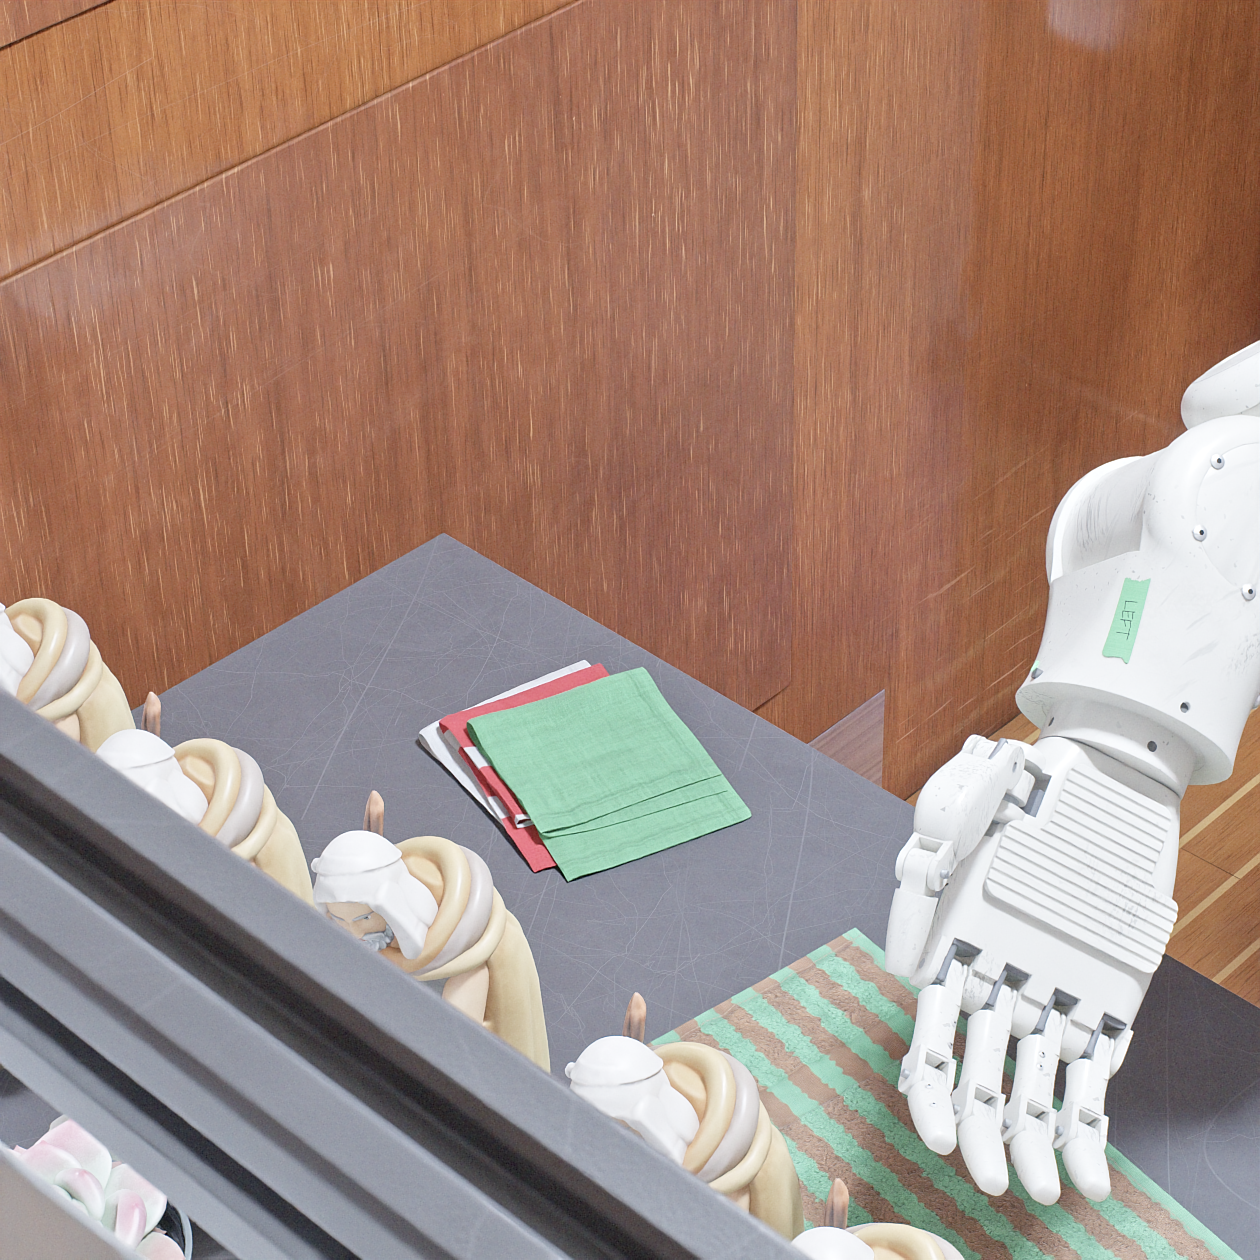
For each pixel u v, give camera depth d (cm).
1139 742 111.3
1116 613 111.5
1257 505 111.6
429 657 161.4
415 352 186.2
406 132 178.1
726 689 225.3
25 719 29.1
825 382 219.6
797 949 143.9
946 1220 130.3
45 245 162.4
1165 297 259.5
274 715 158.0
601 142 190.9
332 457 184.5
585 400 199.9
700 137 197.8
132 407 171.0
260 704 158.7
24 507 168.1
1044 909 110.2
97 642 176.3
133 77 162.2
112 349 168.2
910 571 247.3
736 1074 110.8
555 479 200.9
